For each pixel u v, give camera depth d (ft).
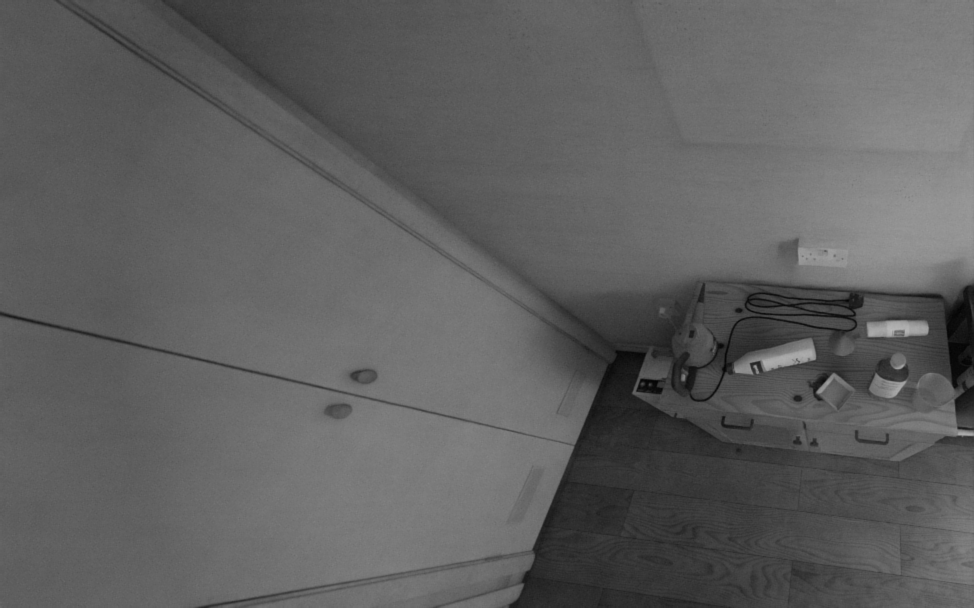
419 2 1.922
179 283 2.188
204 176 2.246
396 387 3.332
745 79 2.092
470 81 2.292
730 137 2.446
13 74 1.713
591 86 2.233
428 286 3.531
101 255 1.950
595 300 4.983
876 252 3.371
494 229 3.726
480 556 4.302
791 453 5.673
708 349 3.367
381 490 3.279
